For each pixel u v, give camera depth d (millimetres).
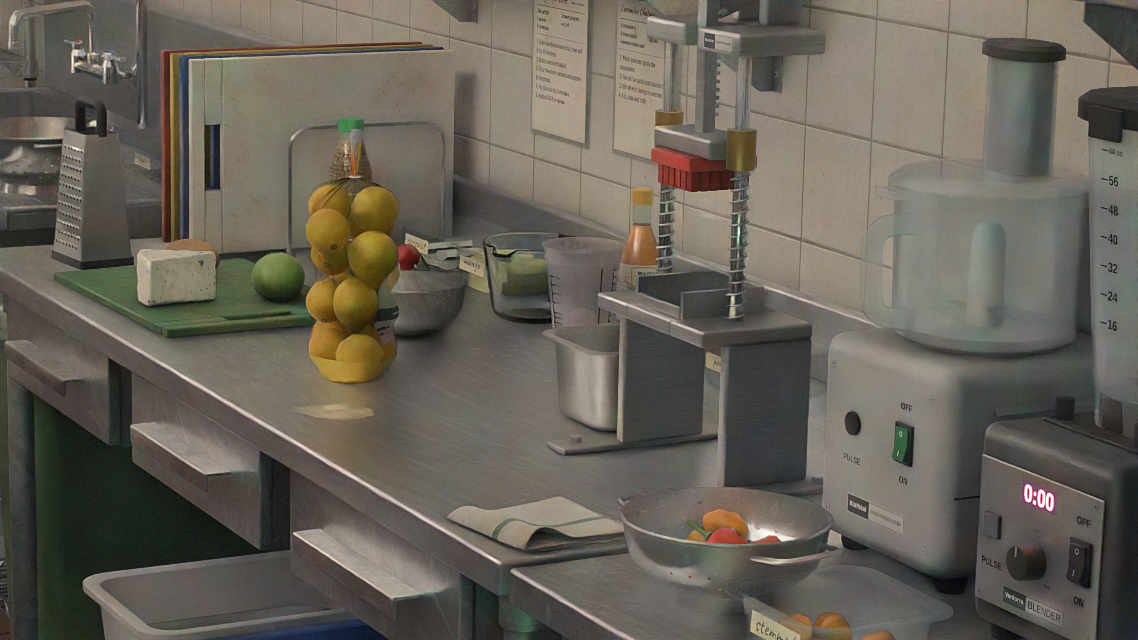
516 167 4448
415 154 4507
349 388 3574
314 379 3618
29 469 4462
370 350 3602
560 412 3476
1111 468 2465
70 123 5180
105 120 4278
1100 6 2812
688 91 3965
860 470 2854
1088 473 2484
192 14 5645
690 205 3984
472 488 3124
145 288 3963
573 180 4285
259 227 4406
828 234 3680
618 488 3137
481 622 3007
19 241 5348
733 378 3088
